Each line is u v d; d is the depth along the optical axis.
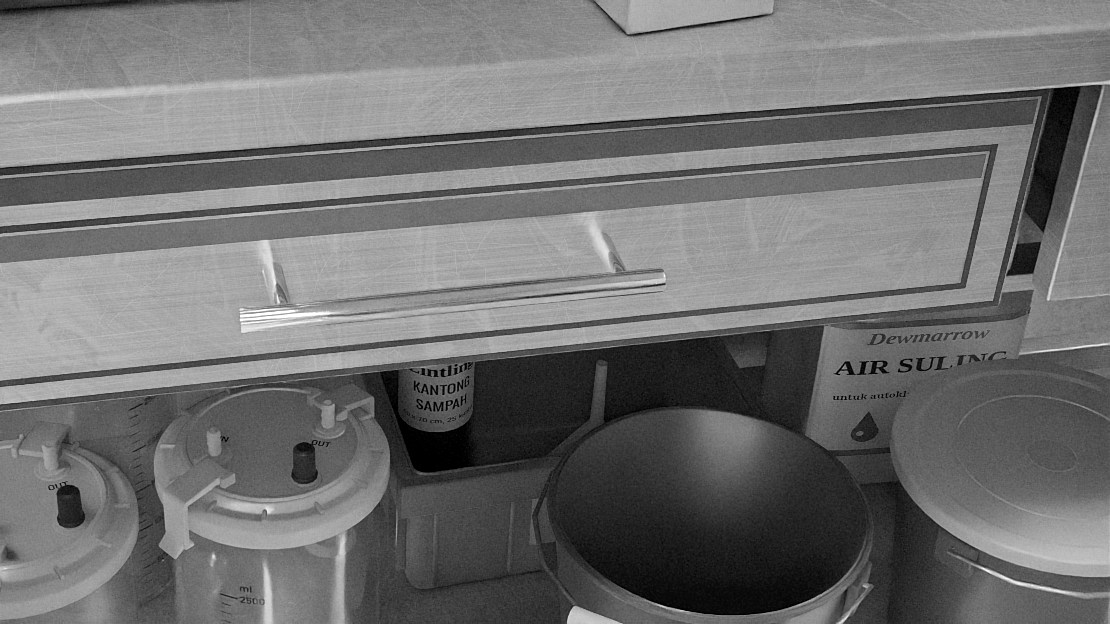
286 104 0.816
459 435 1.512
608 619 1.180
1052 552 1.232
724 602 1.414
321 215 0.867
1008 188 0.963
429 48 0.840
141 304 0.871
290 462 1.163
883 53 0.880
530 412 1.611
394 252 0.890
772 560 1.373
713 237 0.933
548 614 1.444
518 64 0.835
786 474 1.337
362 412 1.218
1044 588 1.236
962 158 0.944
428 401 1.480
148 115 0.802
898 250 0.969
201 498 1.140
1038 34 0.897
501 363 1.570
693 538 1.392
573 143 0.879
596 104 0.856
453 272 0.905
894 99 0.898
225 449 1.166
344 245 0.880
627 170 0.896
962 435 1.329
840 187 0.935
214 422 1.191
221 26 0.844
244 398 1.212
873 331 1.491
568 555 1.208
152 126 0.805
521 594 1.460
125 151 0.809
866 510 1.260
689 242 0.931
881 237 0.961
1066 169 0.983
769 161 0.915
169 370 0.897
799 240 0.948
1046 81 0.914
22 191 0.821
